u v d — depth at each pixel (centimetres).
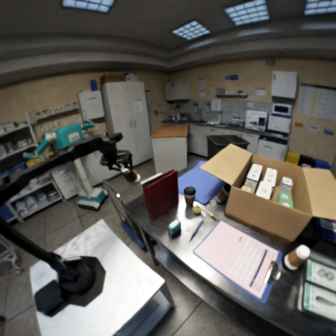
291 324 15.4
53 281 27.7
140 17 119.1
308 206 34.4
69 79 185.3
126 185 251.1
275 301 22.7
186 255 44.4
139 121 279.7
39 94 155.5
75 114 219.4
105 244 49.6
